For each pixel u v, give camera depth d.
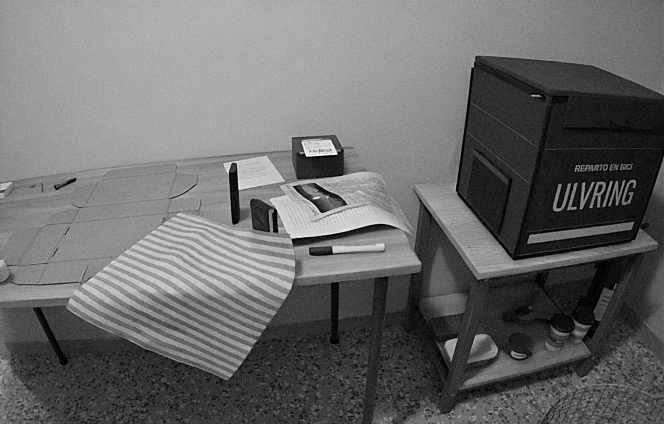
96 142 1.153
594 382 1.426
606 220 1.047
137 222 0.924
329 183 1.086
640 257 1.156
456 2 1.128
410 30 1.154
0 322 1.405
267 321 0.795
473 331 1.155
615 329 1.654
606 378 1.435
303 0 1.065
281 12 1.072
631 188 1.007
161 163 1.207
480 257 1.066
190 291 0.746
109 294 0.722
